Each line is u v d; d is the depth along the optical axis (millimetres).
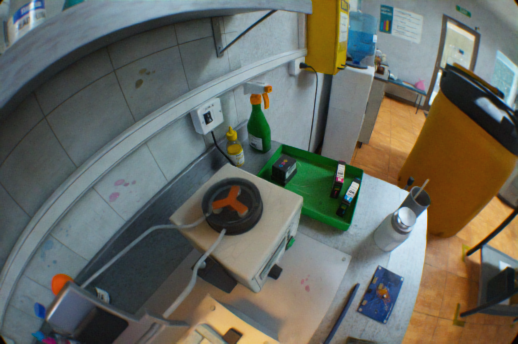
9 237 86
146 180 379
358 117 1306
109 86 234
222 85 442
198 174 510
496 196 1012
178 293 292
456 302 558
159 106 343
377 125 2227
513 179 668
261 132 527
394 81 2448
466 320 382
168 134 391
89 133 232
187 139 446
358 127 1360
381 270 291
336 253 332
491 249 541
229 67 465
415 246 308
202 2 120
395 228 281
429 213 1026
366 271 299
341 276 296
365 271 300
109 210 309
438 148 877
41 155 155
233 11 287
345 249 343
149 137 327
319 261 326
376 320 221
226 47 387
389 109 2589
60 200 189
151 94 315
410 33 1894
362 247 339
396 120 2325
